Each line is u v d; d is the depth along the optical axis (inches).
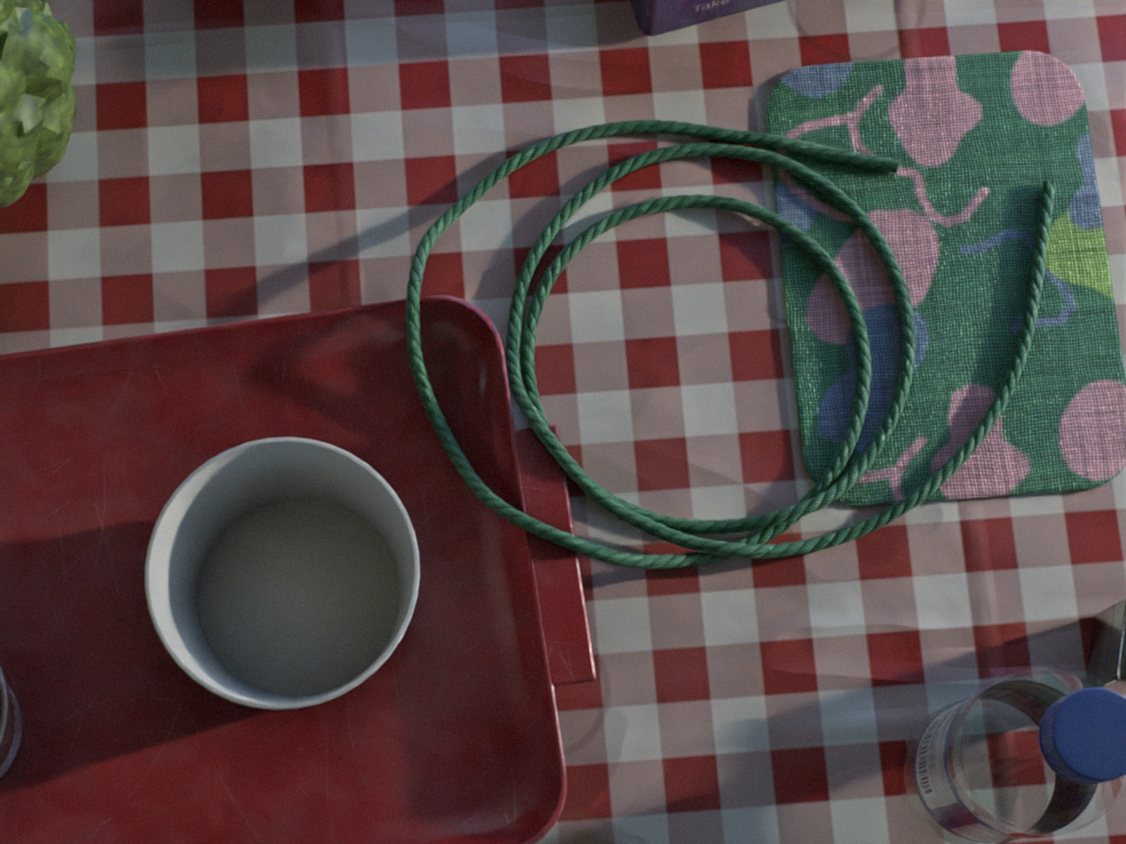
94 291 39.90
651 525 38.41
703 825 37.68
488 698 37.98
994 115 40.79
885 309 39.85
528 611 37.80
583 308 39.92
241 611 38.15
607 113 40.86
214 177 40.47
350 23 41.25
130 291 39.90
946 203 40.36
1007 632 38.54
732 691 38.25
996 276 40.02
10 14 36.41
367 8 41.33
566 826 37.65
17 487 38.81
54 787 37.54
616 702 38.19
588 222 40.33
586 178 40.54
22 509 38.71
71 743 37.72
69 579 38.42
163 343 38.81
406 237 40.22
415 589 35.49
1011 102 40.86
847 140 40.64
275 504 38.62
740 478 39.17
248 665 37.92
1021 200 40.39
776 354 39.74
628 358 39.70
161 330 39.72
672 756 37.97
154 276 39.98
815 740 38.05
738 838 37.63
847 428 39.11
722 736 38.06
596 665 38.35
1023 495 39.13
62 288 39.91
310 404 39.23
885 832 37.67
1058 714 29.34
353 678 37.89
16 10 36.60
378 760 37.70
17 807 37.45
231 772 37.63
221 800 37.51
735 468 39.22
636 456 39.26
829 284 39.95
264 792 37.55
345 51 41.11
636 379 39.61
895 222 40.26
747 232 40.30
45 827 37.37
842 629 38.52
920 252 40.12
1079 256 40.13
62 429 39.07
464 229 40.27
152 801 37.50
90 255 40.07
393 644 35.27
